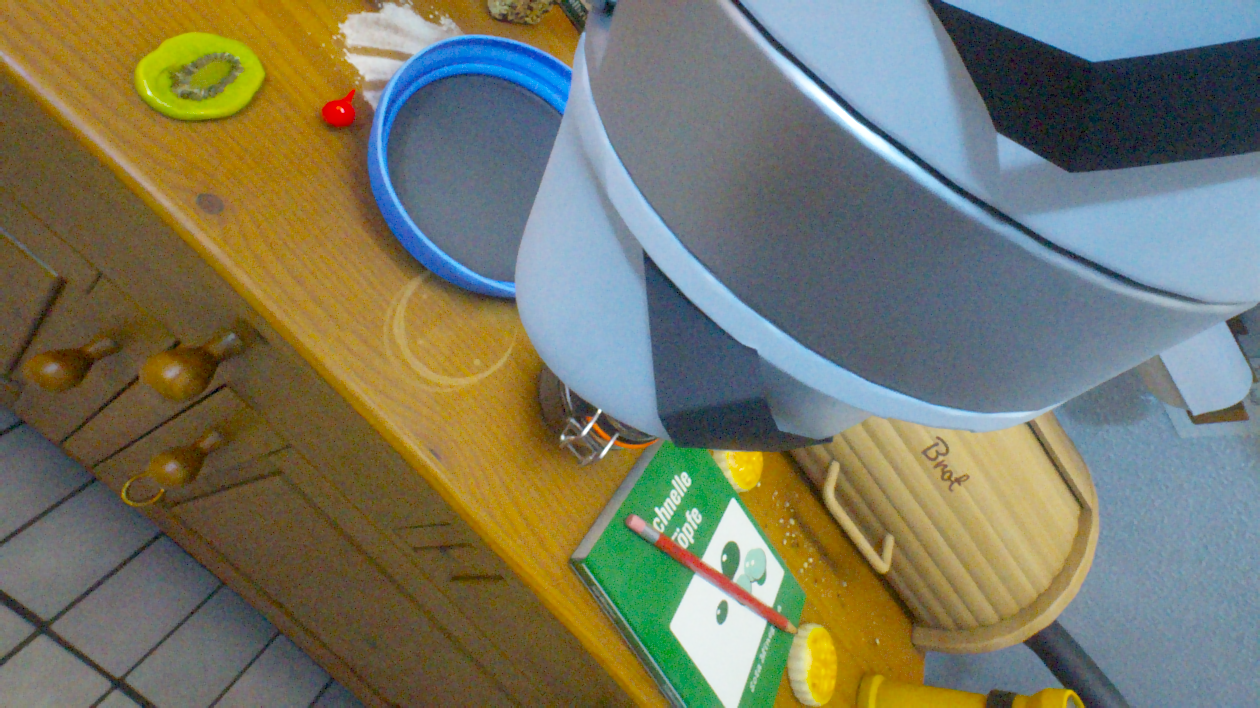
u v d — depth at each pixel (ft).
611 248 0.217
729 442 0.184
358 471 1.276
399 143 1.138
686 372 0.164
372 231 1.051
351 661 2.380
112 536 2.511
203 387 1.102
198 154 0.908
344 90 1.107
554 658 1.386
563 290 0.249
